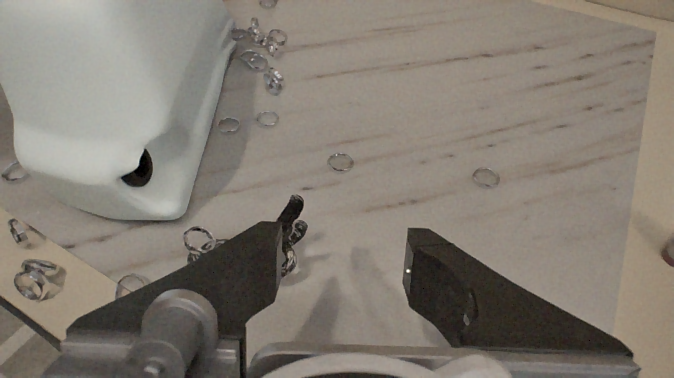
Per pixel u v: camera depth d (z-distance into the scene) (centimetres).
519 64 45.2
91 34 21.2
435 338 25.1
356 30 49.0
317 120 38.0
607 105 40.8
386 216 31.0
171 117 25.5
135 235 29.3
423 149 35.9
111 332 10.2
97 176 24.3
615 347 10.5
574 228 30.8
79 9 20.8
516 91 41.9
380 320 25.7
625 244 30.0
